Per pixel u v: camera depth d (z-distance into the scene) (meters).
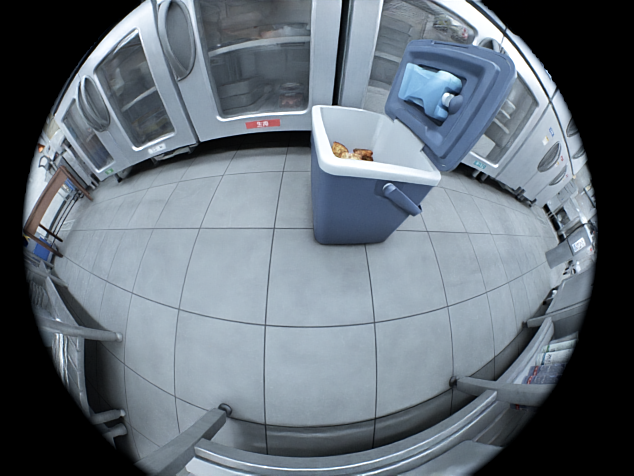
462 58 0.080
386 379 0.287
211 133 0.536
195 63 0.257
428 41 0.122
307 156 0.718
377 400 0.256
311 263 0.454
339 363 0.318
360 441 0.186
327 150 0.241
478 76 0.078
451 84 0.125
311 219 0.530
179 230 0.494
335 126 0.441
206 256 0.450
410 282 0.426
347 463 0.082
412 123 0.267
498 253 0.477
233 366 0.299
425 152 0.259
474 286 0.404
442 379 0.257
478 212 0.612
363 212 0.326
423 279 0.429
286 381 0.291
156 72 0.217
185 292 0.385
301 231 0.506
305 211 0.546
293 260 0.457
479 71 0.069
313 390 0.280
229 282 0.414
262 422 0.221
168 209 0.547
